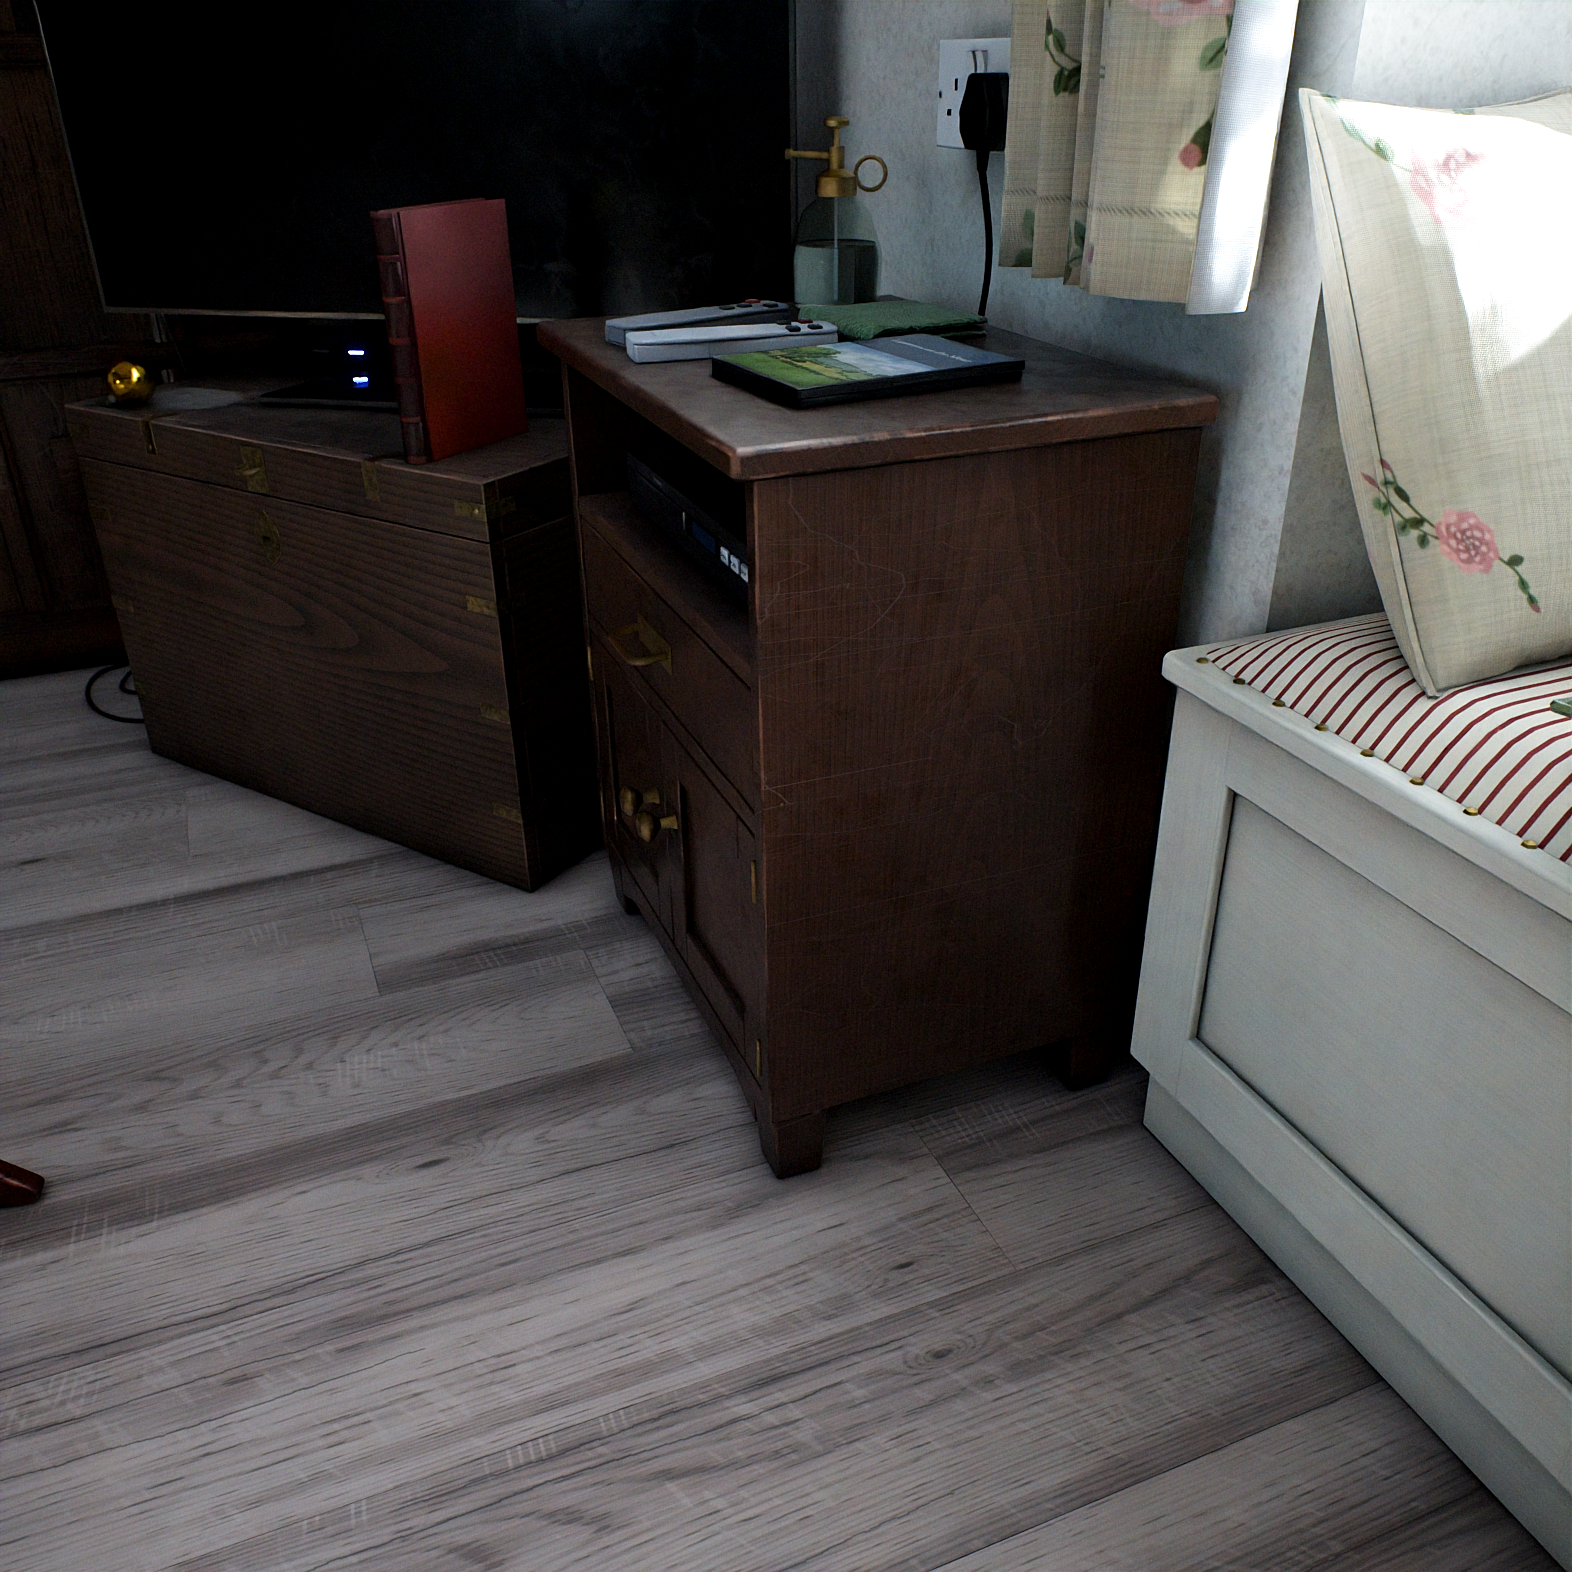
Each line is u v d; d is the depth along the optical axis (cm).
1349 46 86.8
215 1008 140.6
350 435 154.6
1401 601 85.3
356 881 162.0
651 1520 90.8
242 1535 90.2
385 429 156.9
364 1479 93.7
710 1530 90.2
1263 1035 102.9
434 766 159.1
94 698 209.7
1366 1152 94.8
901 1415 97.6
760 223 152.2
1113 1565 87.8
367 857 166.9
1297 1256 106.2
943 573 97.1
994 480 95.5
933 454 91.4
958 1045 118.2
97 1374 101.5
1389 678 87.3
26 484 206.6
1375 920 89.7
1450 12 87.6
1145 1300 106.4
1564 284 83.7
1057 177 93.9
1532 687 84.1
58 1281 109.3
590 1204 116.0
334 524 151.4
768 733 97.3
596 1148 121.9
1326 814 90.4
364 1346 103.4
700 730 111.3
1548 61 92.0
